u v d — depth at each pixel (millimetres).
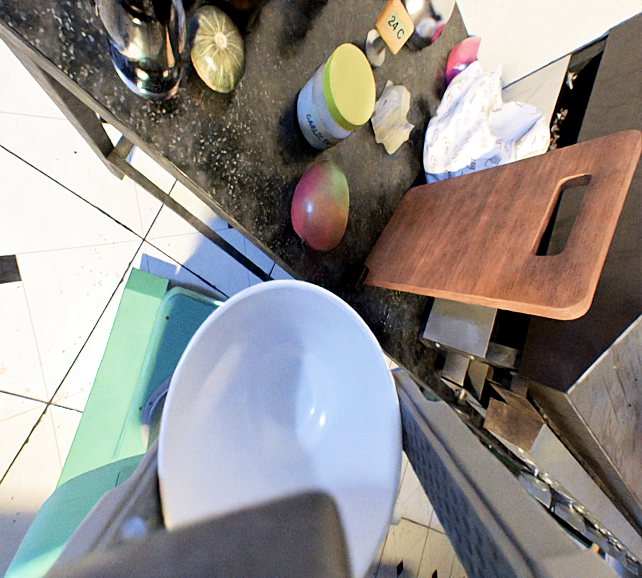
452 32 650
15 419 724
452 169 513
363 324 102
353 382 124
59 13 285
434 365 684
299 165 444
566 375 393
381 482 99
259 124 403
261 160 408
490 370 589
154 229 861
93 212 779
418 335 634
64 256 752
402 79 566
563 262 272
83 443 694
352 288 473
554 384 398
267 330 131
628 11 547
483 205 398
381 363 100
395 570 1630
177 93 342
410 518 1691
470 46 619
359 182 516
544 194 337
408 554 1695
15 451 728
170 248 889
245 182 396
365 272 460
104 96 305
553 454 528
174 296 702
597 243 263
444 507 72
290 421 149
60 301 753
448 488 69
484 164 489
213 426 117
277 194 425
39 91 715
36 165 717
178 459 96
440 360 698
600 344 381
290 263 444
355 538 97
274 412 149
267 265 1081
